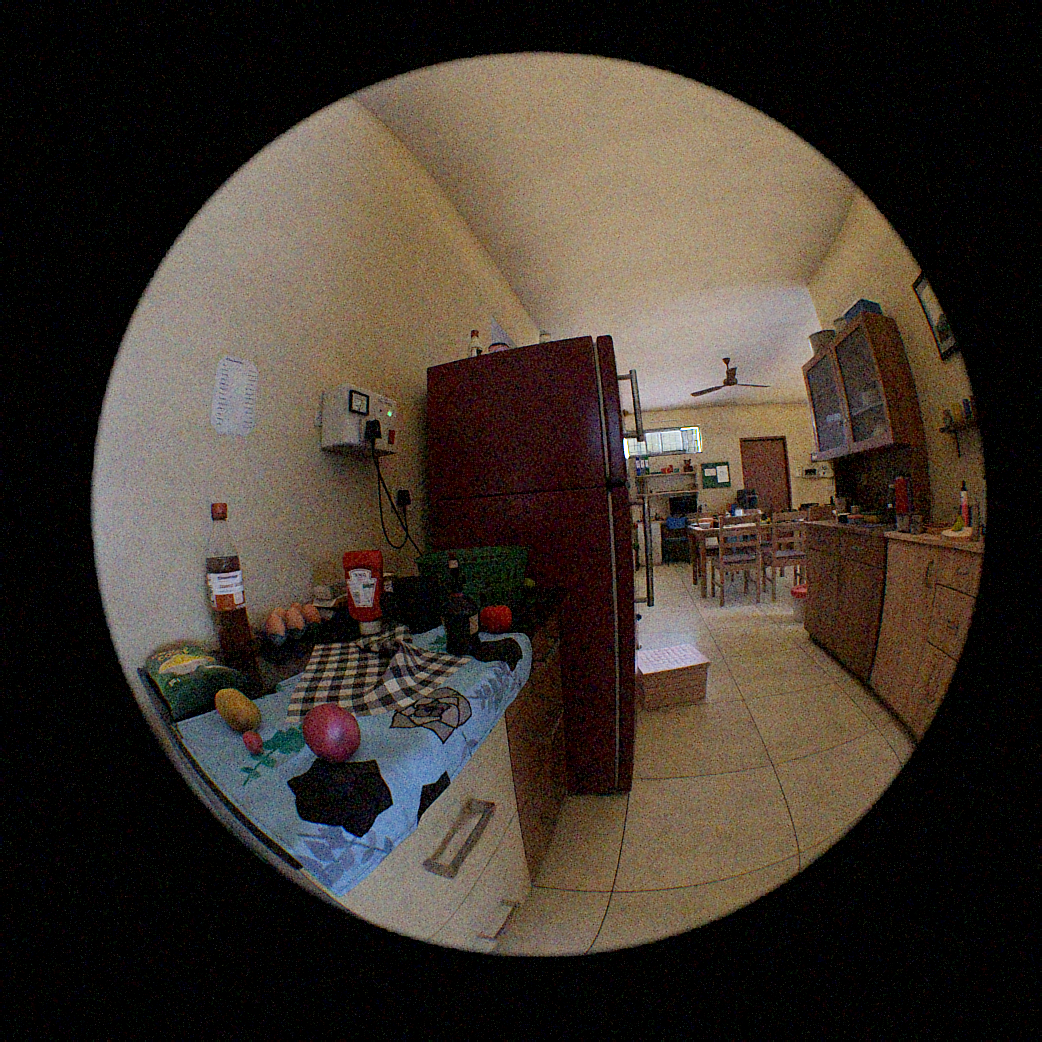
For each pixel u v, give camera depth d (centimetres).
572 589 109.8
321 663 48.9
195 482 47.4
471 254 177.9
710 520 381.1
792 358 371.7
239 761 19.8
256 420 62.6
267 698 34.6
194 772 18.6
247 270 52.0
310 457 78.9
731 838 69.1
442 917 24.1
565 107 87.0
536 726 75.7
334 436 80.5
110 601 20.5
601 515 107.5
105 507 22.7
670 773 115.1
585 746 108.5
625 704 105.2
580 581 109.2
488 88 70.3
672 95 65.5
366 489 99.5
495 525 116.3
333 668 47.4
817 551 199.8
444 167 123.1
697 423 636.3
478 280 187.5
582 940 35.0
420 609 65.5
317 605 70.8
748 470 617.9
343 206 78.3
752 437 608.2
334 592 72.3
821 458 206.7
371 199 90.6
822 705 127.4
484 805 41.0
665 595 402.9
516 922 46.5
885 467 157.5
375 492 103.4
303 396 76.2
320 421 81.8
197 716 23.6
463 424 119.3
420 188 120.3
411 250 120.0
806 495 579.0
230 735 23.5
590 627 108.4
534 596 94.4
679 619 311.7
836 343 157.1
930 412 99.7
